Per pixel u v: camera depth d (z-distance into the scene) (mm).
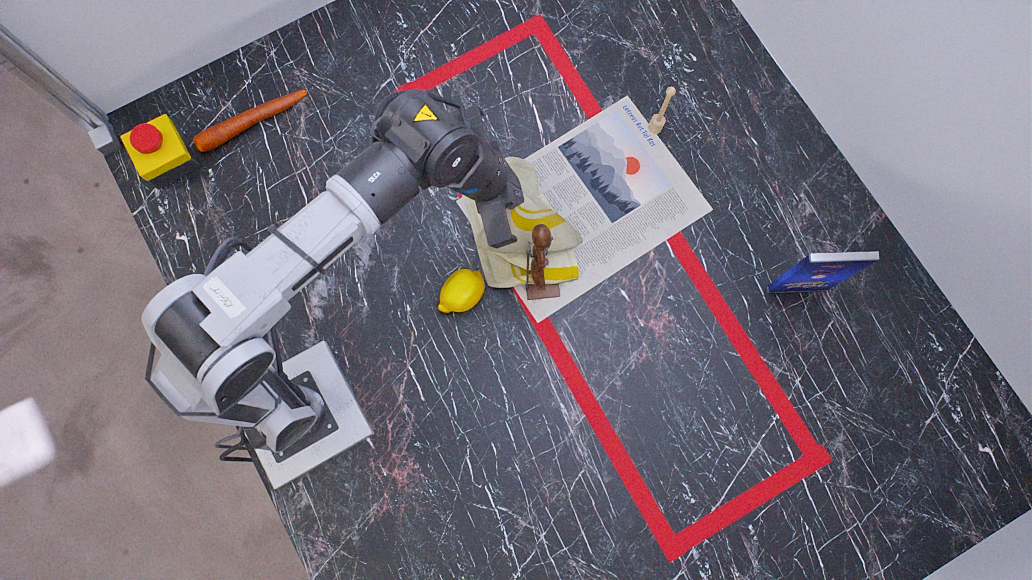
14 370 1881
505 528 1024
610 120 1155
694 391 1064
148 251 1948
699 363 1072
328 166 1141
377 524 1026
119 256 1945
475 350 1078
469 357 1076
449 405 1061
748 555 1015
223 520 1800
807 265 948
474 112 832
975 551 998
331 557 1016
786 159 1140
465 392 1065
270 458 1032
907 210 1071
